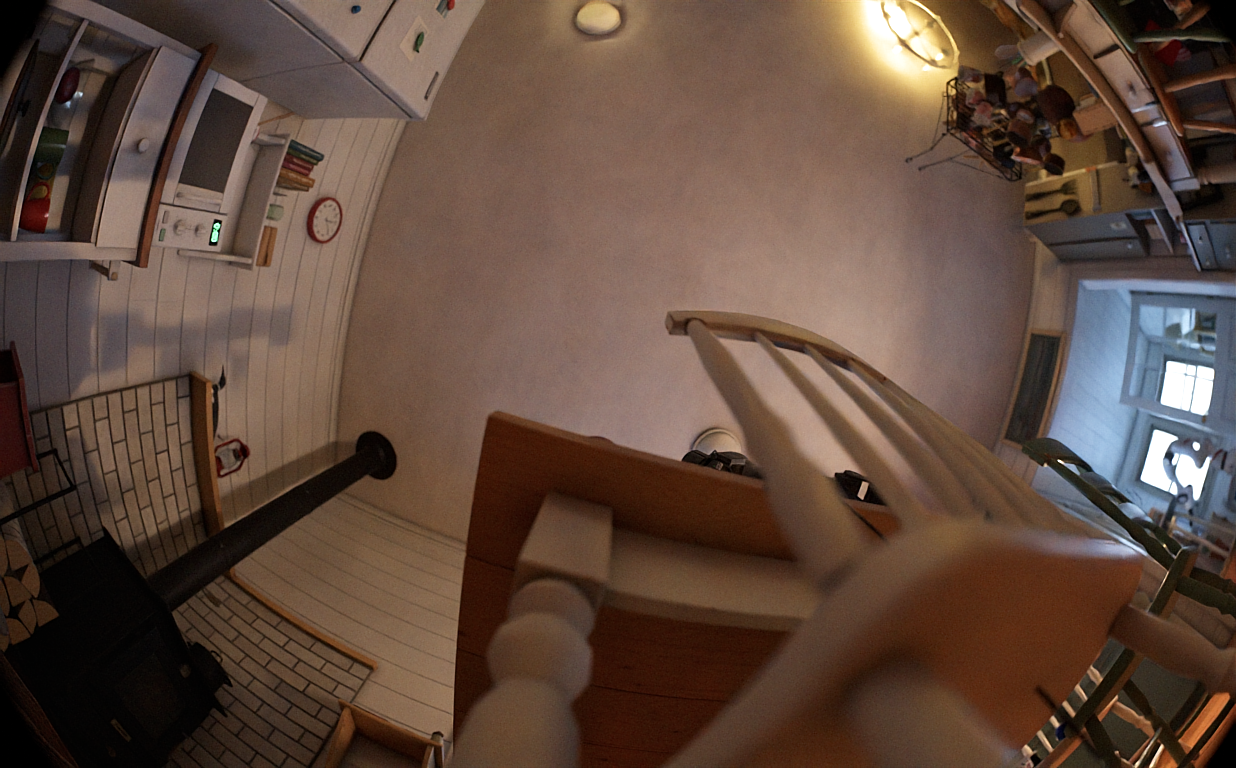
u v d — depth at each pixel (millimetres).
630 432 2200
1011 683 91
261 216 1040
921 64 1775
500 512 406
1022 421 1988
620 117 1919
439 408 2180
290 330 1600
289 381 1676
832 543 118
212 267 980
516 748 124
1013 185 1904
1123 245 1019
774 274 2061
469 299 2082
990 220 1964
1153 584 555
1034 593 80
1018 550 79
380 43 752
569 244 2038
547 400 2172
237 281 1147
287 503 1349
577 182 1983
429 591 1808
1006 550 79
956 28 1664
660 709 462
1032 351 1983
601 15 1701
